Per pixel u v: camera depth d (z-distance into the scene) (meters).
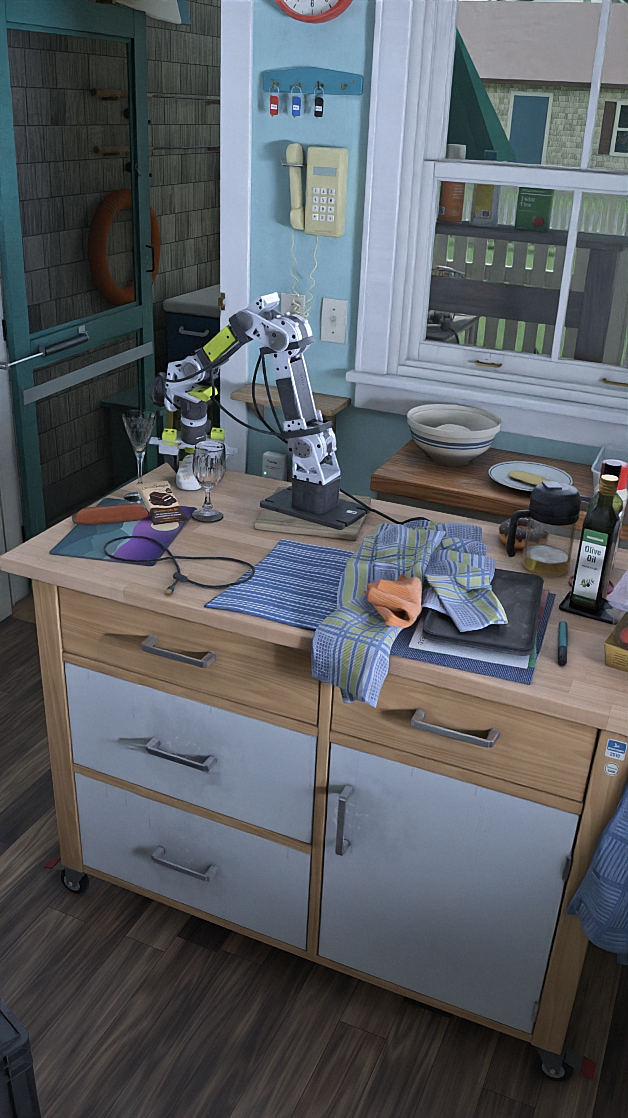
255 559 1.866
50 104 3.650
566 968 1.687
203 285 5.015
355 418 2.578
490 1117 1.771
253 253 2.513
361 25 2.181
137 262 3.779
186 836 1.969
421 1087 1.824
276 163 2.393
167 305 4.539
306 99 2.300
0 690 3.000
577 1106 1.796
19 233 3.066
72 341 3.396
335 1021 1.955
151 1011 1.958
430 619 1.622
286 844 1.856
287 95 2.315
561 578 1.842
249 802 1.855
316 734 1.716
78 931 2.142
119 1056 1.859
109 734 1.945
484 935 1.741
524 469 2.272
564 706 1.456
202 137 4.696
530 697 1.474
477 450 2.256
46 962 2.059
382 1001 2.004
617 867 1.539
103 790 2.021
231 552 1.891
